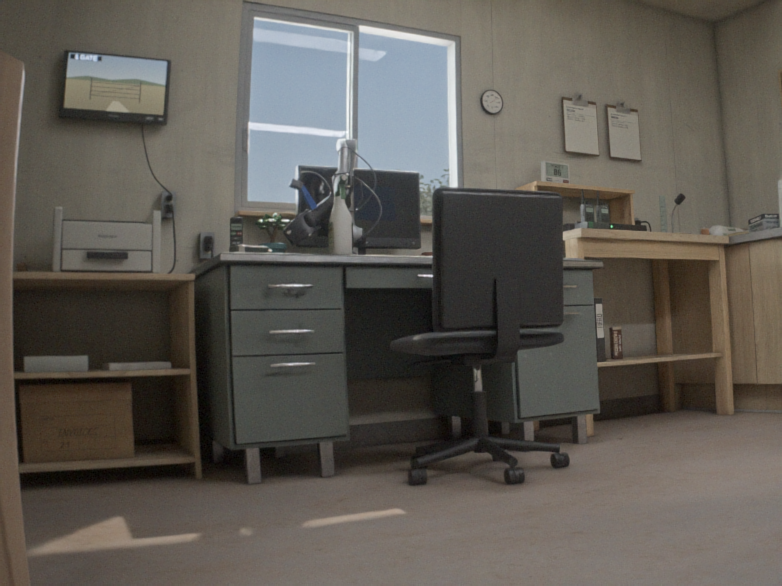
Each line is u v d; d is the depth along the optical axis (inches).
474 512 77.00
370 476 100.55
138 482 93.67
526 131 159.55
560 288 98.11
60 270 90.09
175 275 98.19
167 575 53.01
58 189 105.53
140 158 113.80
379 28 142.11
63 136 106.48
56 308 103.91
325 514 76.70
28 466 84.38
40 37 104.80
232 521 72.61
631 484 88.62
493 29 157.16
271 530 69.19
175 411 110.99
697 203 187.06
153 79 113.55
